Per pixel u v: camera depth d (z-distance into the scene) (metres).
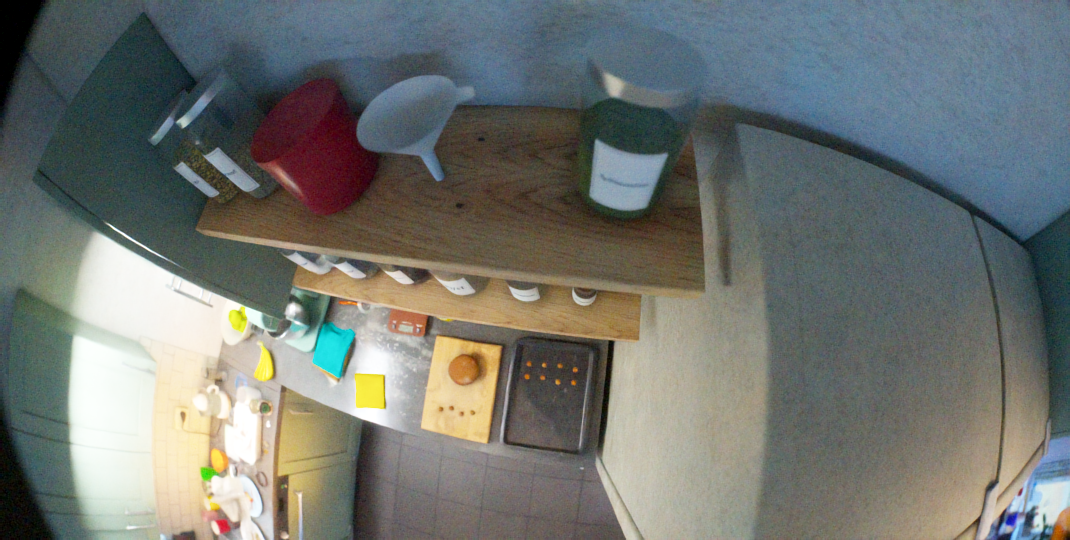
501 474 1.741
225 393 1.011
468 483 1.713
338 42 0.302
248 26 0.239
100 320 0.376
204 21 0.197
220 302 1.144
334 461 1.417
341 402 1.068
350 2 0.251
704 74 0.193
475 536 1.569
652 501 0.420
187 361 0.879
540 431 1.044
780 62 0.272
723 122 0.380
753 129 0.315
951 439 0.160
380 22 0.284
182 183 0.326
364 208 0.354
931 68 0.172
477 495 1.683
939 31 0.127
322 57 0.320
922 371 0.201
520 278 0.336
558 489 1.702
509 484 1.716
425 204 0.352
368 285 0.658
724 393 0.289
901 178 0.299
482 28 0.300
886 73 0.218
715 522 0.227
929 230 0.267
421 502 1.647
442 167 0.372
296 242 0.340
